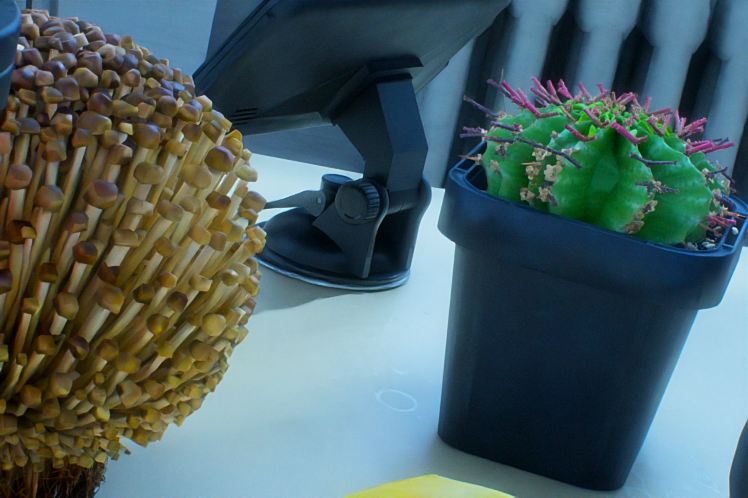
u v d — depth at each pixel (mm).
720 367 799
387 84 787
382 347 744
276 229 807
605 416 652
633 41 1412
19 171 494
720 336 833
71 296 495
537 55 1321
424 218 899
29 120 503
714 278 631
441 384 723
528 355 652
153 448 625
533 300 645
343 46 750
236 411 664
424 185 802
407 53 790
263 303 761
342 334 748
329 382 703
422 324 775
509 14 1361
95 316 504
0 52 404
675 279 626
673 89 1332
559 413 656
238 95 739
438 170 1342
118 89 542
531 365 653
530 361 652
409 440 671
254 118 766
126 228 510
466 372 661
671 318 638
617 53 1326
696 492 679
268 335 732
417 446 668
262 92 748
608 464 659
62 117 506
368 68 777
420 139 795
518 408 659
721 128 1342
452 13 778
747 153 1438
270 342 726
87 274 517
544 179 639
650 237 647
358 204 780
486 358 656
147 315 516
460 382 663
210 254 527
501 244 635
